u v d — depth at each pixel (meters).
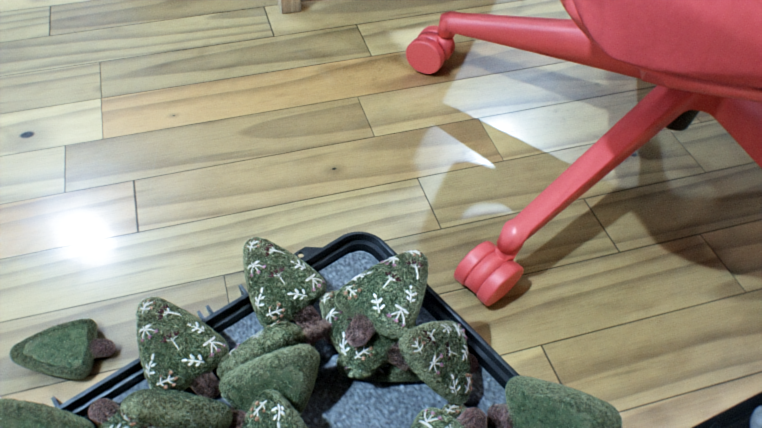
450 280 0.713
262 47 0.982
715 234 0.762
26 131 0.854
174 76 0.933
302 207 0.778
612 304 0.697
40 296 0.691
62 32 0.998
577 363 0.651
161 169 0.814
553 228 0.764
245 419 0.438
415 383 0.504
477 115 0.891
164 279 0.708
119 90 0.911
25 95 0.901
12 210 0.767
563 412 0.435
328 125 0.872
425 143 0.853
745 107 0.681
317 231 0.754
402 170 0.820
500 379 0.501
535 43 0.814
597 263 0.732
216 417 0.428
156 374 0.470
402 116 0.887
